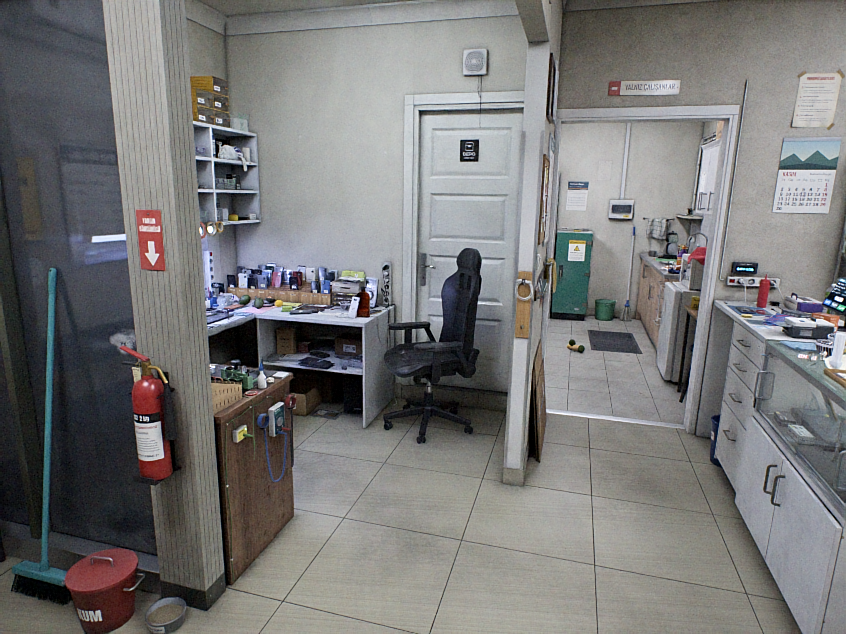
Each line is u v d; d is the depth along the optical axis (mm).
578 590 2239
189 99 1786
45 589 2110
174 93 1719
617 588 2256
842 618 1802
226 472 2125
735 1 3194
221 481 2130
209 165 3731
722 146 3440
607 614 2113
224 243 4310
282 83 4069
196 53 3836
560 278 7043
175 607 2071
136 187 1785
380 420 3899
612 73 3449
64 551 2280
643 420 3972
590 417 4016
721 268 3496
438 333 4195
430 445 3522
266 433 2402
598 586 2266
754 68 3236
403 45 3770
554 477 3144
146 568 2177
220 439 2089
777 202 3340
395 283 4146
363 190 4065
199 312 1916
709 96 3329
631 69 3415
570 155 7172
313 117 4056
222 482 2130
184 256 1820
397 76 3824
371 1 3637
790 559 2067
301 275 4261
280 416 2449
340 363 3882
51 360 2095
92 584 1917
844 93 3140
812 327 2547
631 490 3018
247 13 3923
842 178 3227
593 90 3499
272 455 2467
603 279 7378
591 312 7502
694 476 3185
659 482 3109
